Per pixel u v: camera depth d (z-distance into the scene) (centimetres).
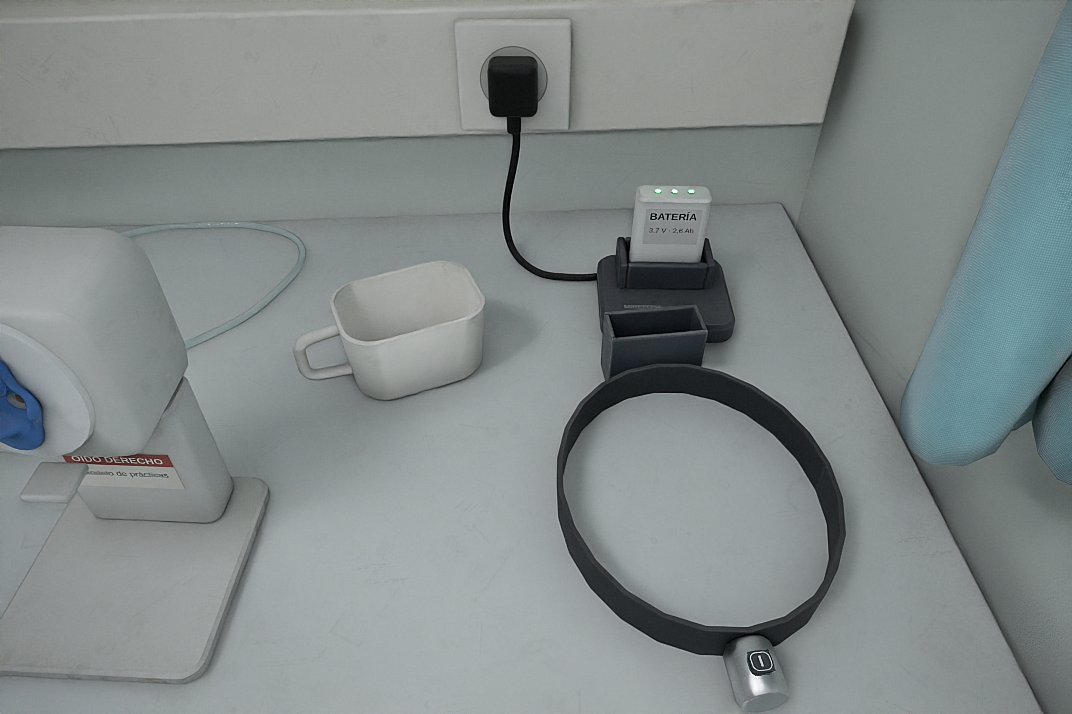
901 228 56.0
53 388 34.3
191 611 42.9
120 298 35.0
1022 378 24.9
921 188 53.2
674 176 71.7
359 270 66.7
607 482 50.3
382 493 49.8
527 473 50.9
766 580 45.2
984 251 24.7
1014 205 23.3
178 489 44.7
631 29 57.7
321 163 68.9
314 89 59.5
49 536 46.5
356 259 67.8
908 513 48.5
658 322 55.7
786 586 44.9
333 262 67.5
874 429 53.4
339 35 56.8
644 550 46.7
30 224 71.6
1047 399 27.6
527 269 66.1
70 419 35.7
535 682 41.0
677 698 40.3
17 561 46.4
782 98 62.0
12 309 32.1
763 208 73.1
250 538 46.5
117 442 37.2
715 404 55.2
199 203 71.0
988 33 45.3
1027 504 43.5
